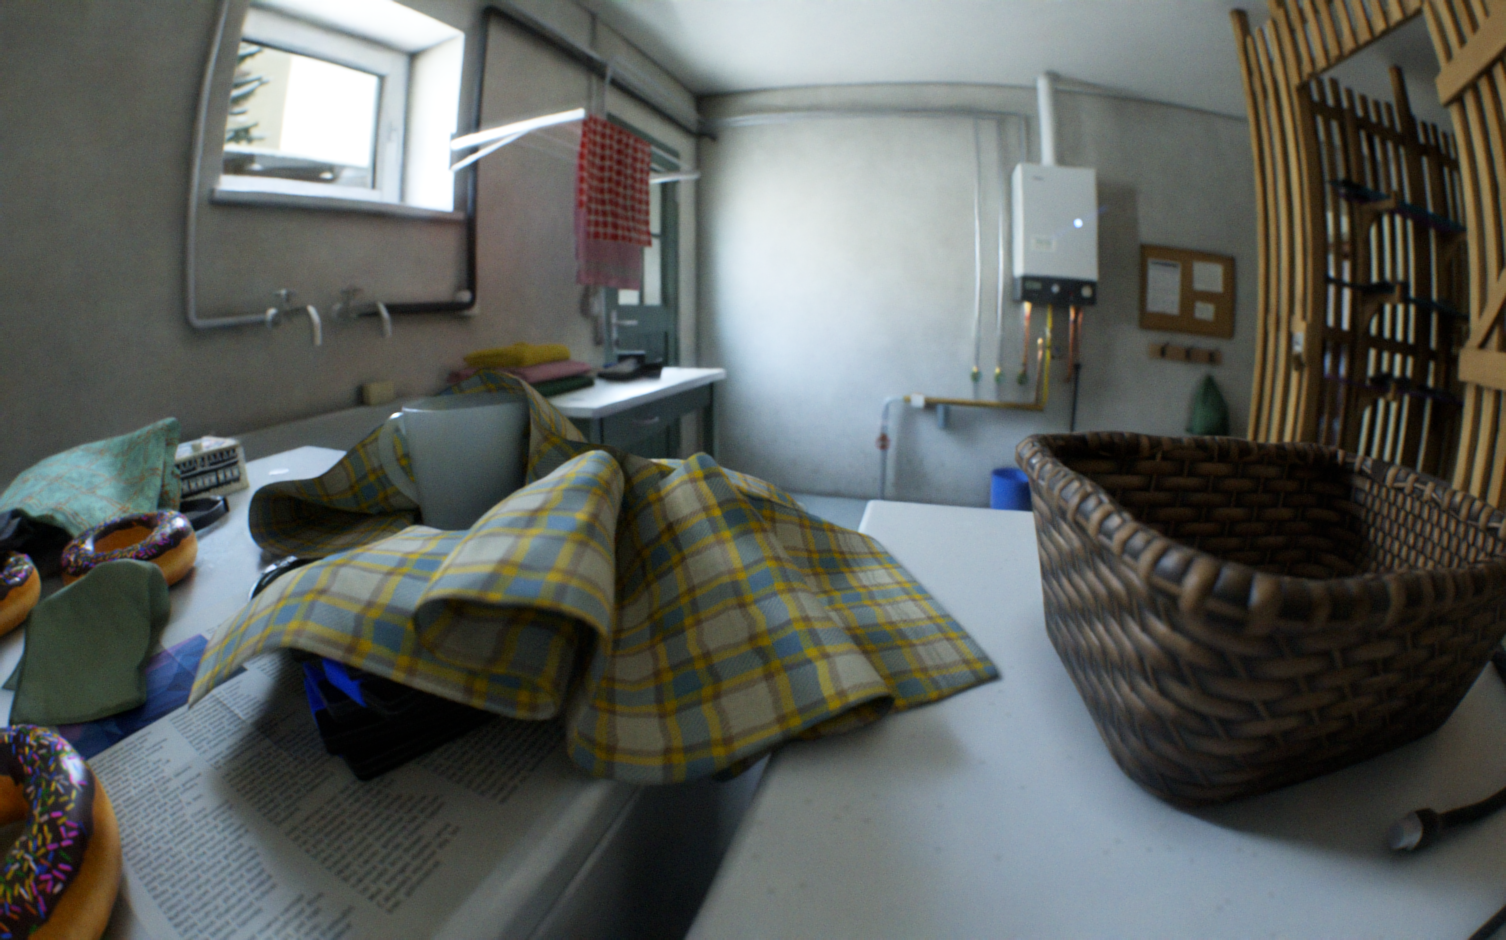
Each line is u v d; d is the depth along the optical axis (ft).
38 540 0.685
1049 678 0.666
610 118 8.060
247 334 3.419
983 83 9.323
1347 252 14.926
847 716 0.612
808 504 11.412
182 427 2.941
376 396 4.560
